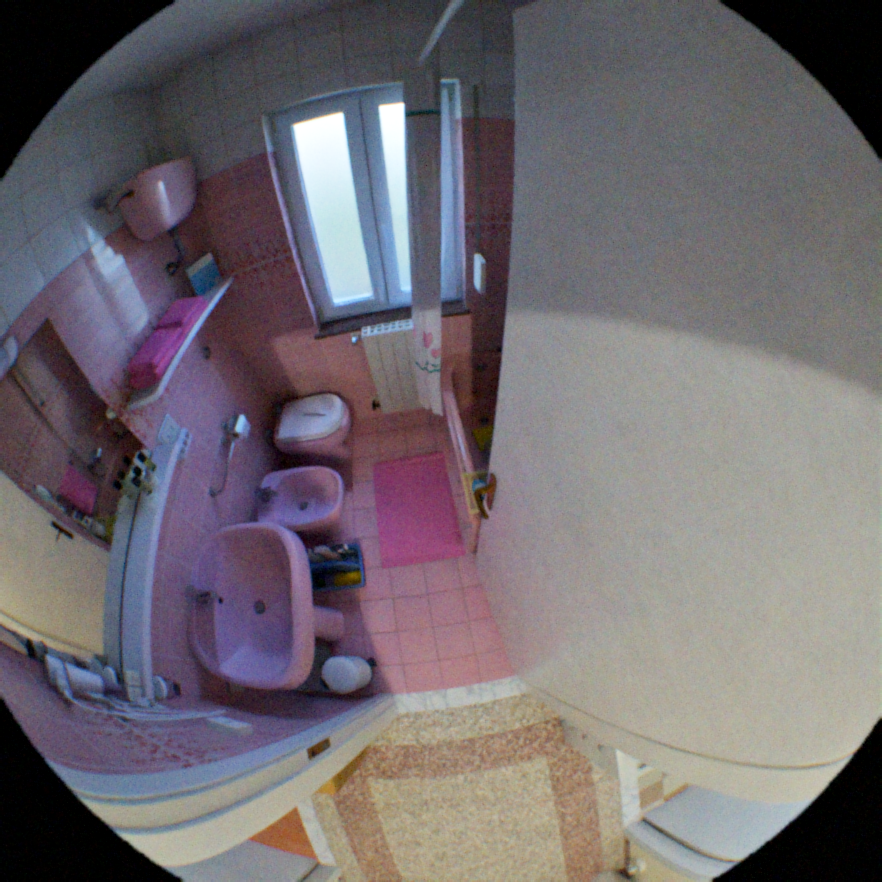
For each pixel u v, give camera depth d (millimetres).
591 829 611
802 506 103
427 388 2044
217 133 661
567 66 126
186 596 821
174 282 985
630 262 212
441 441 2327
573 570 488
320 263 1519
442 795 930
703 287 151
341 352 1938
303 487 1828
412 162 959
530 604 802
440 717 1262
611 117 136
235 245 1192
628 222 192
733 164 76
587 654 471
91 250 419
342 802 851
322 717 789
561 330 361
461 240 1537
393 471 2185
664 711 234
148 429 862
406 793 936
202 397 1277
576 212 247
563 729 1106
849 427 64
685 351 190
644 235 183
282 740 456
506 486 777
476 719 1246
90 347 529
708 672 176
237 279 1351
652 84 79
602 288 262
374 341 1786
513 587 960
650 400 246
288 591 1102
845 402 65
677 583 238
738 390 149
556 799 840
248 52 341
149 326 852
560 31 90
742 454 155
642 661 297
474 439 2191
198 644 790
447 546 1866
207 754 257
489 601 1600
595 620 429
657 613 270
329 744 547
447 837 705
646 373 242
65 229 249
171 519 926
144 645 468
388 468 2201
